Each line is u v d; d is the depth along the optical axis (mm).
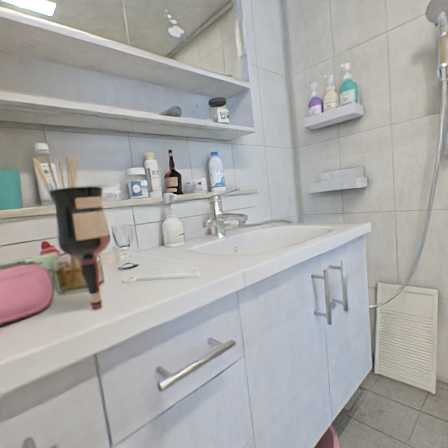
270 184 1509
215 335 476
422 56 1163
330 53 1425
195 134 1110
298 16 1513
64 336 305
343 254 819
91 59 809
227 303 495
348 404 1214
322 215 1599
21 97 627
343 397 824
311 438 698
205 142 1196
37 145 724
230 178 1301
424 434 1040
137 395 379
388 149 1307
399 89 1239
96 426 343
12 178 670
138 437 381
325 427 748
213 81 1053
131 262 687
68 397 321
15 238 661
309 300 688
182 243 866
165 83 1023
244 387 527
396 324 1353
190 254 705
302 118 1591
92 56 794
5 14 607
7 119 723
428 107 1176
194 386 446
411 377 1288
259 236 1035
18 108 647
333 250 775
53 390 311
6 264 379
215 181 1140
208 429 466
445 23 999
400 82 1232
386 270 1399
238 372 515
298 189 1684
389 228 1358
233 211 1161
